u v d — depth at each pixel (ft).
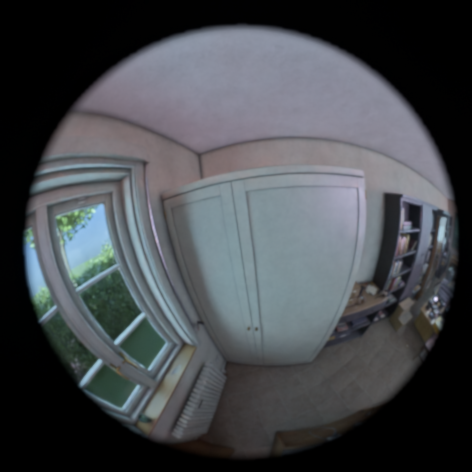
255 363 3.724
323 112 1.322
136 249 1.733
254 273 2.252
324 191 1.602
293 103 1.286
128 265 1.677
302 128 2.233
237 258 2.222
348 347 3.013
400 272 2.287
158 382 1.143
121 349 0.964
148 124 1.242
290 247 2.000
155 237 1.966
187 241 2.358
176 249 2.451
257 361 3.607
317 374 2.510
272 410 1.459
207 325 3.149
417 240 1.569
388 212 2.422
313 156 2.925
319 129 2.093
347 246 1.763
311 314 2.362
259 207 1.904
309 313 2.362
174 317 2.182
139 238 1.663
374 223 2.974
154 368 1.392
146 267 1.802
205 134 2.394
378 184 2.458
